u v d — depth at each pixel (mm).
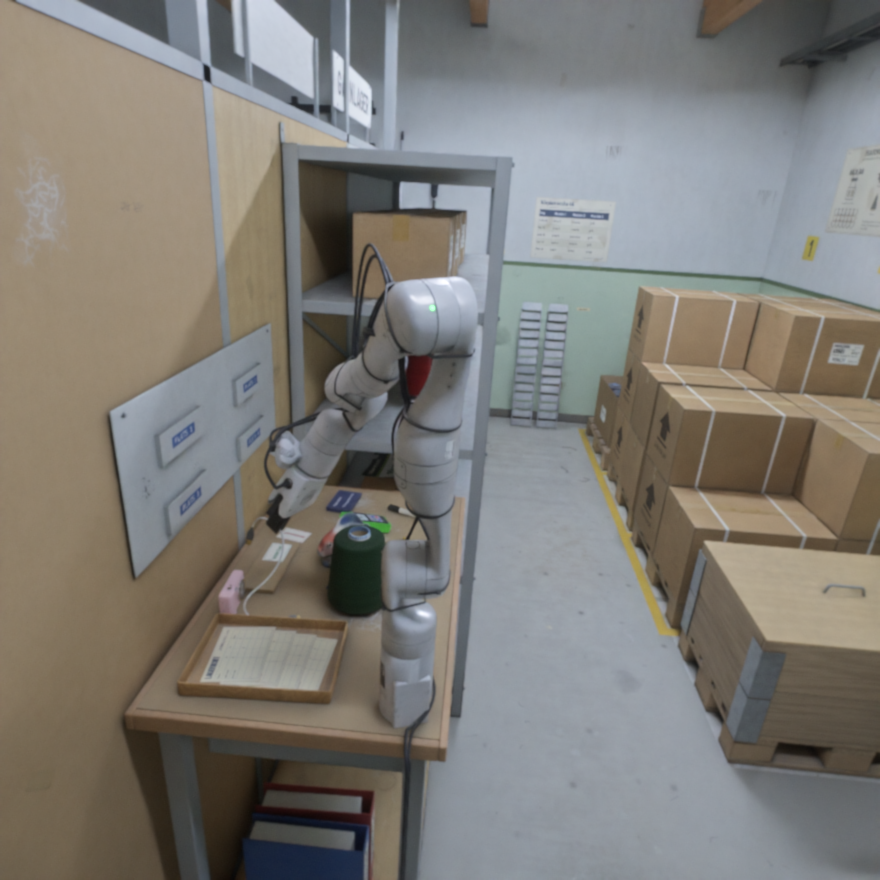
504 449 4667
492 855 1760
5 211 688
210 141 1170
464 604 2036
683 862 1773
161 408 1054
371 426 1967
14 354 718
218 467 1317
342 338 2470
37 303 749
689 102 4380
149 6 4410
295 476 1064
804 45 4203
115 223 894
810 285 4071
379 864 1555
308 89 1888
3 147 678
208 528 1309
